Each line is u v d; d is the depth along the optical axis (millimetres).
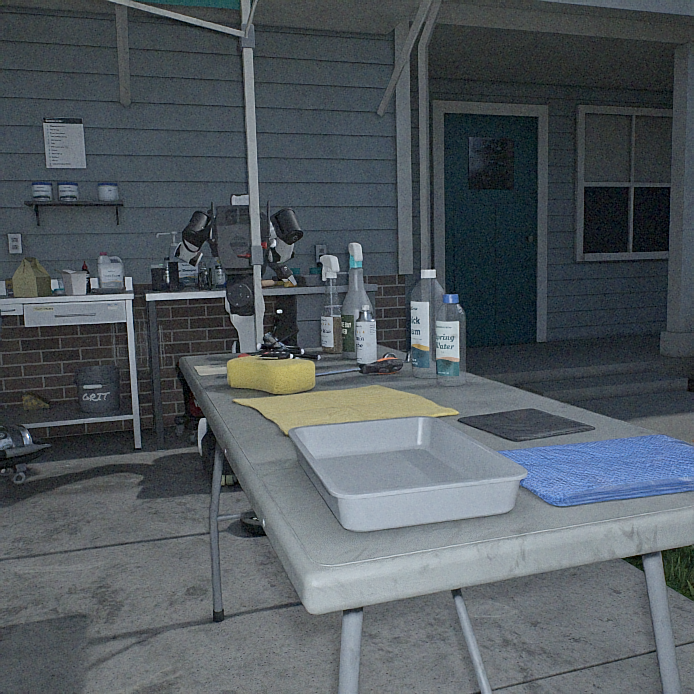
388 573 612
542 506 739
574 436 1017
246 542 2512
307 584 595
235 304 3125
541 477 806
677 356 5428
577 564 676
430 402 1247
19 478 3284
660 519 703
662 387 4927
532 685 1635
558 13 4853
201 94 4189
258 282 2544
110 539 2574
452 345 1418
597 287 6738
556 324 6641
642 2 4567
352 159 4527
